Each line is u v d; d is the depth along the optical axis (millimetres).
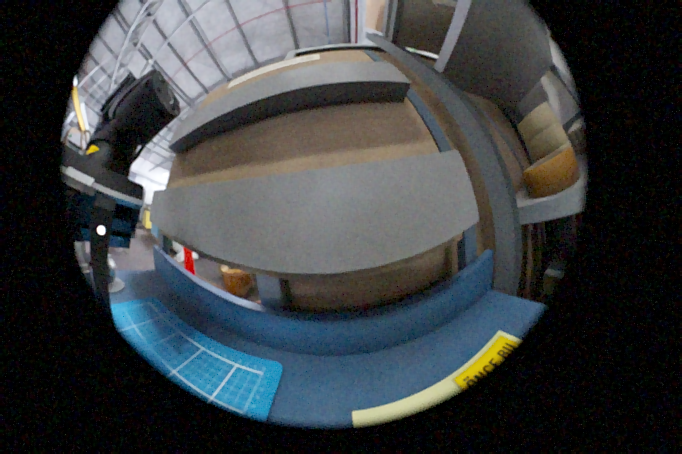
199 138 175
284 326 59
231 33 1794
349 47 411
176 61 1636
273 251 70
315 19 1910
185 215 85
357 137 138
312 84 137
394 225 69
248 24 1715
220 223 80
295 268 64
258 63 3061
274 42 2469
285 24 1978
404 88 137
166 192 104
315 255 67
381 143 132
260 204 84
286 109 166
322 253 67
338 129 146
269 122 166
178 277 71
